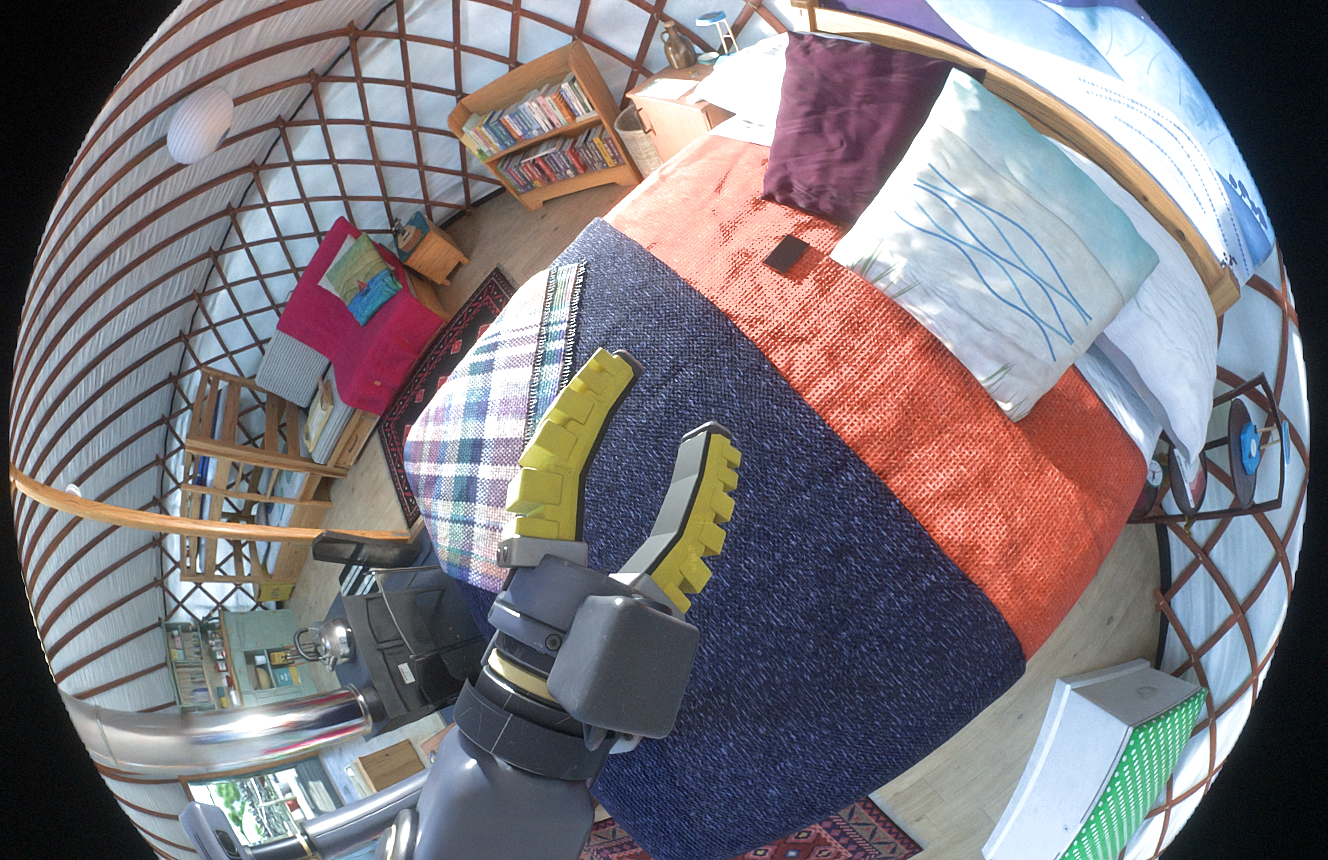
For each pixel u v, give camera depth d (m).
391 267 1.790
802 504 0.565
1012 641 0.383
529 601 0.081
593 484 0.708
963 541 0.468
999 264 0.359
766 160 0.726
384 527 1.909
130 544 0.858
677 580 0.112
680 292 0.718
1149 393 0.283
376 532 1.601
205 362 1.623
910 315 0.556
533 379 0.811
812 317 0.623
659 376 0.702
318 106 0.991
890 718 0.435
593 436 0.113
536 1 0.820
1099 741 0.327
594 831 1.095
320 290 1.648
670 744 0.551
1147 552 0.565
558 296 0.835
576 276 0.829
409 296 1.656
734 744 0.514
